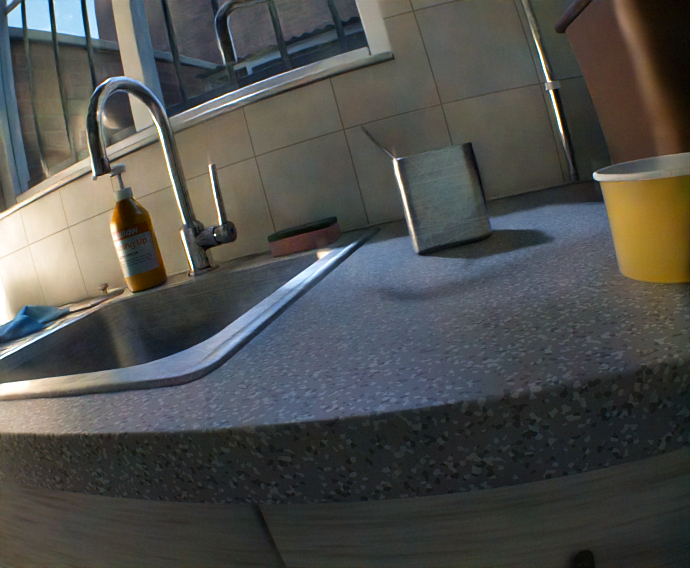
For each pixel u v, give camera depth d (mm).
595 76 338
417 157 420
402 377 198
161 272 777
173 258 886
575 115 661
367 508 220
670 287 201
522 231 428
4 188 1139
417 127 726
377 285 370
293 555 241
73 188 909
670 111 250
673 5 222
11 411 282
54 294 993
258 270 686
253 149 797
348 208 784
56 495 288
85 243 933
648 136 277
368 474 179
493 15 651
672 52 233
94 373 319
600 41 295
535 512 200
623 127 320
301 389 213
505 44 659
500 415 161
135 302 754
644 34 238
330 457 181
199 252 741
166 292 734
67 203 922
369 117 739
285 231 693
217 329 721
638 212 207
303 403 198
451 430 167
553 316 214
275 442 186
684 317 167
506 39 657
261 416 195
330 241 676
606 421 152
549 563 206
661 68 241
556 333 195
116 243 749
